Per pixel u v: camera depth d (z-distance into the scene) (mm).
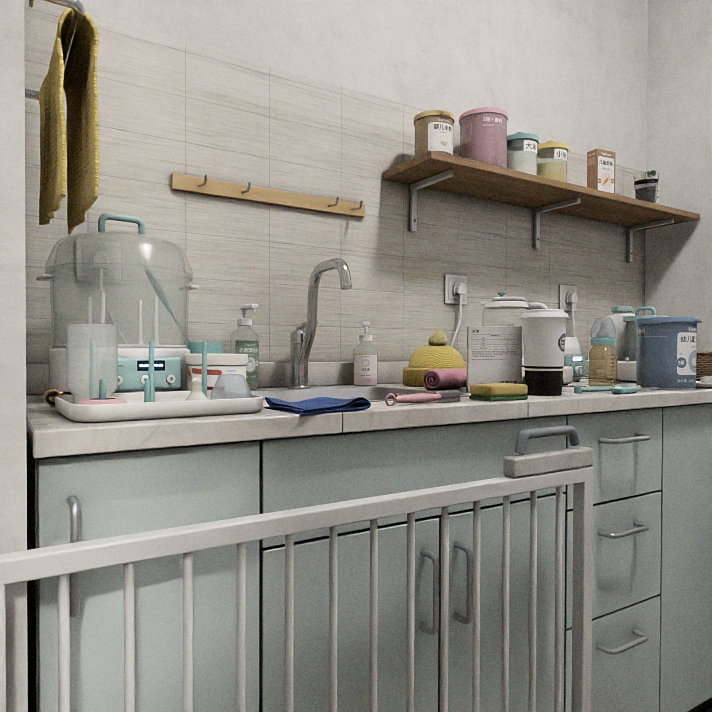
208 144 1334
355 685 876
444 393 1000
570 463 1003
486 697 1020
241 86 1374
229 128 1360
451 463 970
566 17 1976
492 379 1228
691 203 2086
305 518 735
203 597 751
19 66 601
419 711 941
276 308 1429
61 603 597
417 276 1656
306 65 1463
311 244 1477
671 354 1349
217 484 759
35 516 667
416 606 935
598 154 1886
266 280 1414
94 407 696
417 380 1440
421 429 936
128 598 631
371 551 802
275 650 806
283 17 1428
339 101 1514
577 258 2023
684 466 1342
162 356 994
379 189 1584
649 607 1276
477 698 906
